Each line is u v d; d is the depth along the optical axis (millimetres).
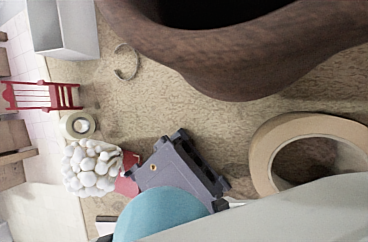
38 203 2081
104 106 289
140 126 266
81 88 303
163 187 107
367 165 128
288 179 195
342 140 130
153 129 257
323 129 133
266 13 163
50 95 279
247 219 53
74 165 212
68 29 223
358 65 155
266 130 159
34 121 1797
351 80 158
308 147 181
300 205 54
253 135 195
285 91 180
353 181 63
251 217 54
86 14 246
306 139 181
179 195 99
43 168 1896
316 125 135
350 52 155
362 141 126
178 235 53
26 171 2056
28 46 1603
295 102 179
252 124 200
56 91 257
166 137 189
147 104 253
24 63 1677
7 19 1662
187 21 146
